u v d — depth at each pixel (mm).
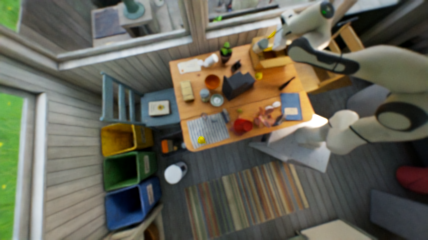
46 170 809
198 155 1627
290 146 1040
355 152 1634
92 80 1129
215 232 1445
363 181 1562
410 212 1202
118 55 967
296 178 1565
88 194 1020
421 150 1549
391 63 400
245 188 1541
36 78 872
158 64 1141
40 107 880
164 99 1312
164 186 1550
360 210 1496
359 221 1472
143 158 1306
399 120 407
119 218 1197
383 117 438
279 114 973
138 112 1747
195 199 1516
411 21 1496
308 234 1350
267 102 993
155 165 1547
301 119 956
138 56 1001
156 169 1555
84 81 1116
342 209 1501
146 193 1223
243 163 1606
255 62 988
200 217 1476
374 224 1465
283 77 1038
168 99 1312
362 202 1513
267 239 1435
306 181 1562
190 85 969
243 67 1057
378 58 415
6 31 699
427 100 388
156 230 1321
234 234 1445
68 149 958
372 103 1431
